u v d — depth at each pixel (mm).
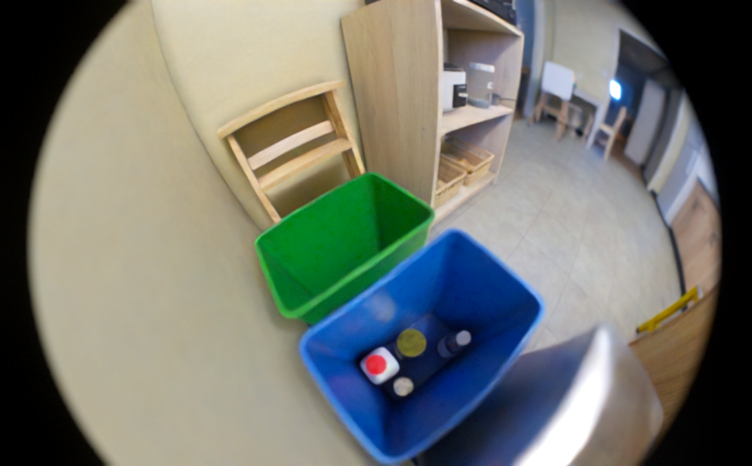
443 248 370
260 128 525
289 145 570
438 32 247
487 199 937
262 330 265
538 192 938
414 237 371
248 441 82
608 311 449
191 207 231
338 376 283
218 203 383
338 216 508
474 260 342
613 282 511
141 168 111
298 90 504
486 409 195
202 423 61
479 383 213
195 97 312
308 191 818
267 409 138
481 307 390
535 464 50
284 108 529
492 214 871
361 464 168
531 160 1161
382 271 380
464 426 194
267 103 453
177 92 255
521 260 702
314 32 379
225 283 239
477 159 954
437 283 486
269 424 121
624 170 1119
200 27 156
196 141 361
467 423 196
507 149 1266
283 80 457
